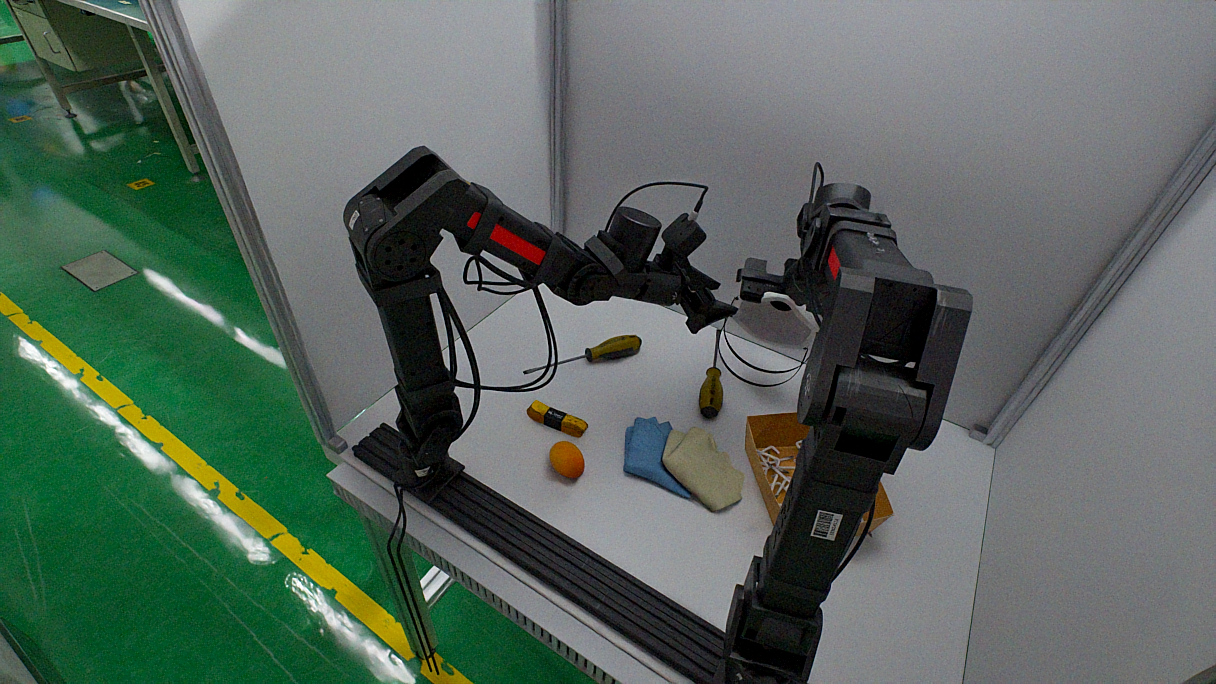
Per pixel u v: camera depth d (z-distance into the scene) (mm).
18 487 1649
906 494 843
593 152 1052
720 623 692
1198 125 617
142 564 1496
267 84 603
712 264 1042
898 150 783
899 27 711
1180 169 637
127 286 2365
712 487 813
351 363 857
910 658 671
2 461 1711
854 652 673
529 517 765
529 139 1011
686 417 937
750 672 574
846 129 804
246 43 571
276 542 1556
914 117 753
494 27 841
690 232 753
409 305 603
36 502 1616
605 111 993
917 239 831
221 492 1664
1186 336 519
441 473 780
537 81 970
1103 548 499
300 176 674
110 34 3277
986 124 715
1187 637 364
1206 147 608
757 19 791
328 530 1590
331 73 658
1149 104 628
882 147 792
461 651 1371
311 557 1529
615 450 880
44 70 3441
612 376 1001
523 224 628
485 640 1392
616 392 972
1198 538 393
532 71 949
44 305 2252
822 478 448
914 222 821
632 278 765
